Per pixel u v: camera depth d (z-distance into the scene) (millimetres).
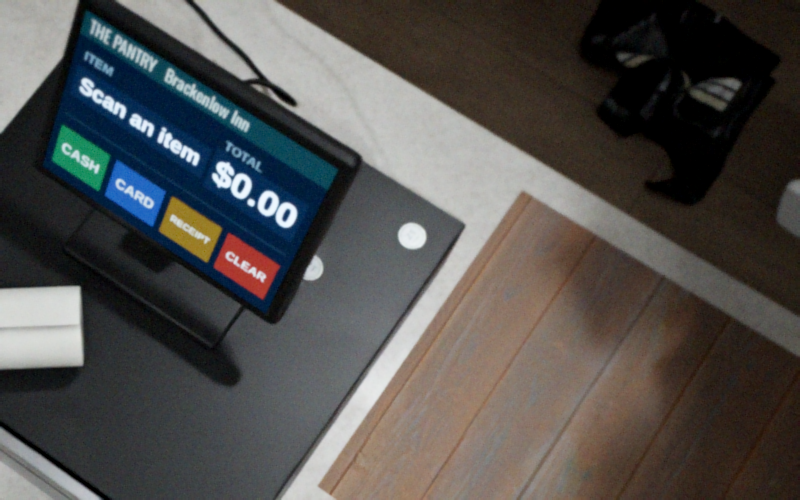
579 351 1312
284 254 1066
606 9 2445
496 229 1350
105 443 1181
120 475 1173
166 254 1136
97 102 1080
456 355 1312
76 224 1242
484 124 2383
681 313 1323
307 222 1036
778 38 2427
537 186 1365
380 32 2438
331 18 2448
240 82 1009
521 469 1279
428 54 2425
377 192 1249
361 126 1386
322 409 1189
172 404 1191
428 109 1391
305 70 1405
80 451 1179
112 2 1029
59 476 1175
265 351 1205
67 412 1190
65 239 1238
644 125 2356
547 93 2400
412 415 1295
